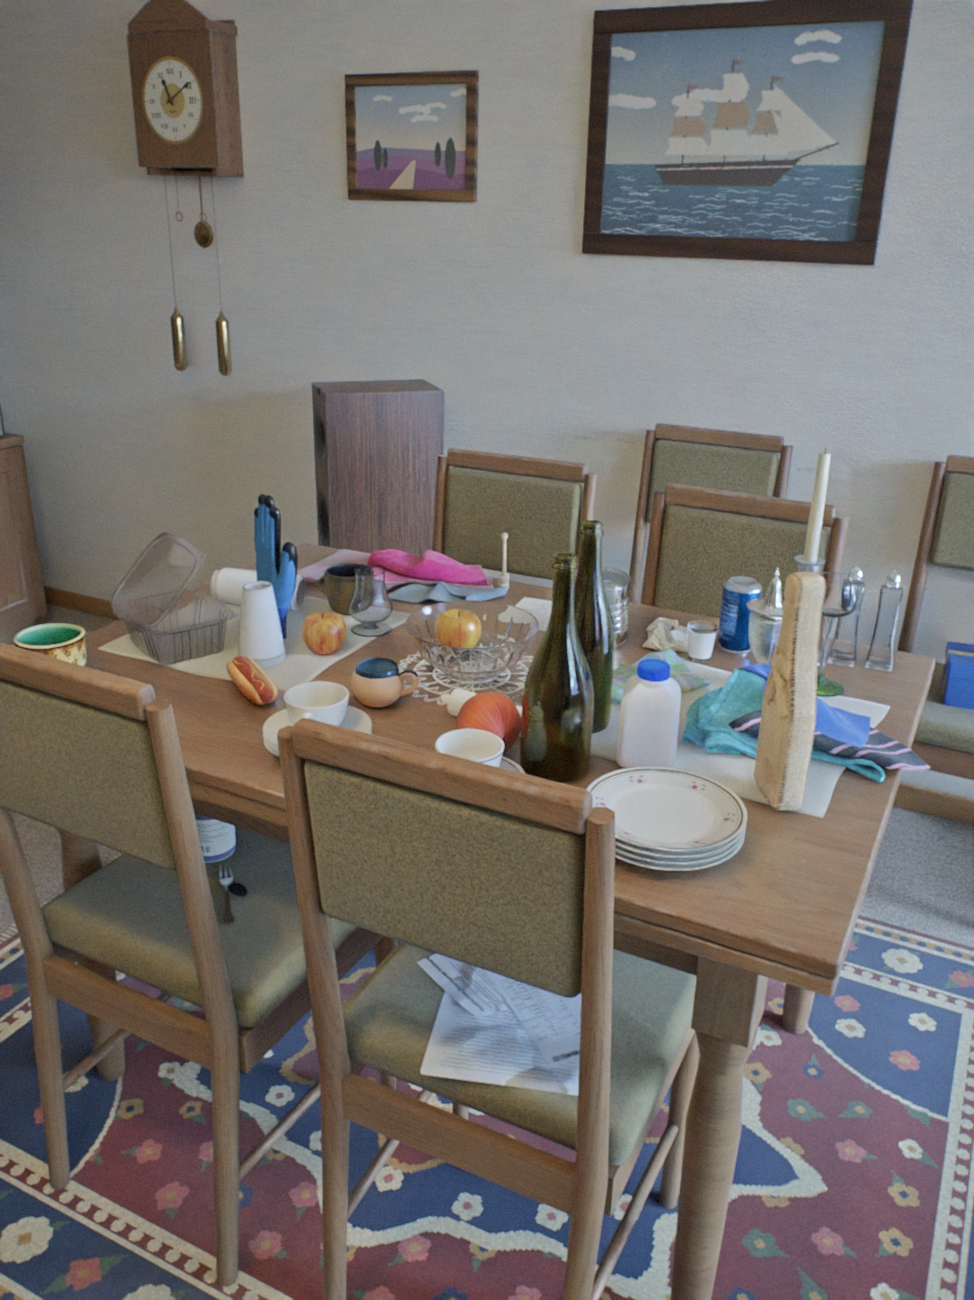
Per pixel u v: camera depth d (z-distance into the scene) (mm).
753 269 2577
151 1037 1486
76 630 1644
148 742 1208
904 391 2516
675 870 1205
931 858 2625
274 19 2922
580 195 2706
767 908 1143
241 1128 1806
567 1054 1328
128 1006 1488
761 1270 1584
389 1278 1559
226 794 1392
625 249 2682
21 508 3610
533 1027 1371
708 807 1270
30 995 1580
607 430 2880
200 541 3681
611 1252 1407
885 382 2528
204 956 1333
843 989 2163
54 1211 1650
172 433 3577
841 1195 1708
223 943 1514
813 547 1715
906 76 2307
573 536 2294
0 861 1470
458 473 2370
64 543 3994
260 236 3170
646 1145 1791
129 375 3579
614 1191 1240
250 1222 1640
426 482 2891
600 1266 1390
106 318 3542
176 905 1593
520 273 2845
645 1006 1413
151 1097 1864
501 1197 1691
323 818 1144
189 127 3003
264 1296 1529
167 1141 1777
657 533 2140
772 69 2408
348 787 1106
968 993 2160
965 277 2382
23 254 3613
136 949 1502
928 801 2805
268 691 1558
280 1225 1636
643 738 1391
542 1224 1648
